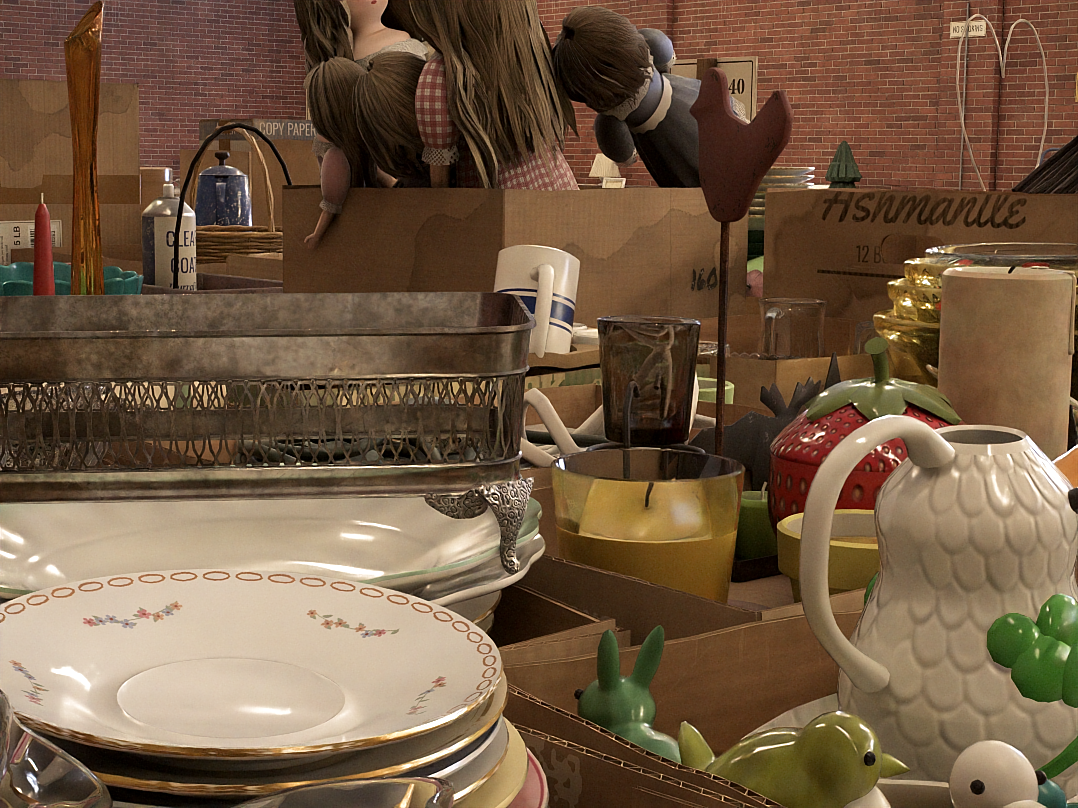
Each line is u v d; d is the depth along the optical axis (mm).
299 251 1955
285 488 693
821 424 922
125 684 503
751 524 1040
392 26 2071
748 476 1099
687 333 1892
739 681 699
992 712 589
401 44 2010
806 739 525
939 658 597
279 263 2409
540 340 1403
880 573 628
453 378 688
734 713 699
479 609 742
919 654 601
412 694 497
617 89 1836
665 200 1919
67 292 2087
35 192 2948
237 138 3731
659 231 1917
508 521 701
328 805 437
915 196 1942
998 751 465
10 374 676
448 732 477
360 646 535
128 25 22829
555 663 646
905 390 923
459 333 683
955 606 598
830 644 595
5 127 2905
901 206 1958
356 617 549
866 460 895
